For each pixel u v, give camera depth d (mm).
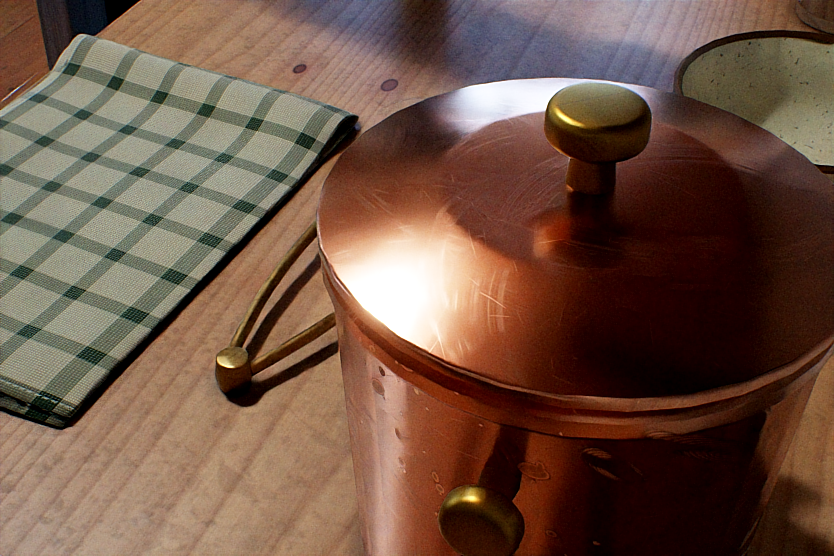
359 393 417
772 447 400
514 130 437
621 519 389
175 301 646
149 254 674
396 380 385
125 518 537
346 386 437
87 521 535
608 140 382
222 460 564
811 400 602
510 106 455
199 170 740
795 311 374
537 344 359
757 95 749
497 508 360
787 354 362
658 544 402
